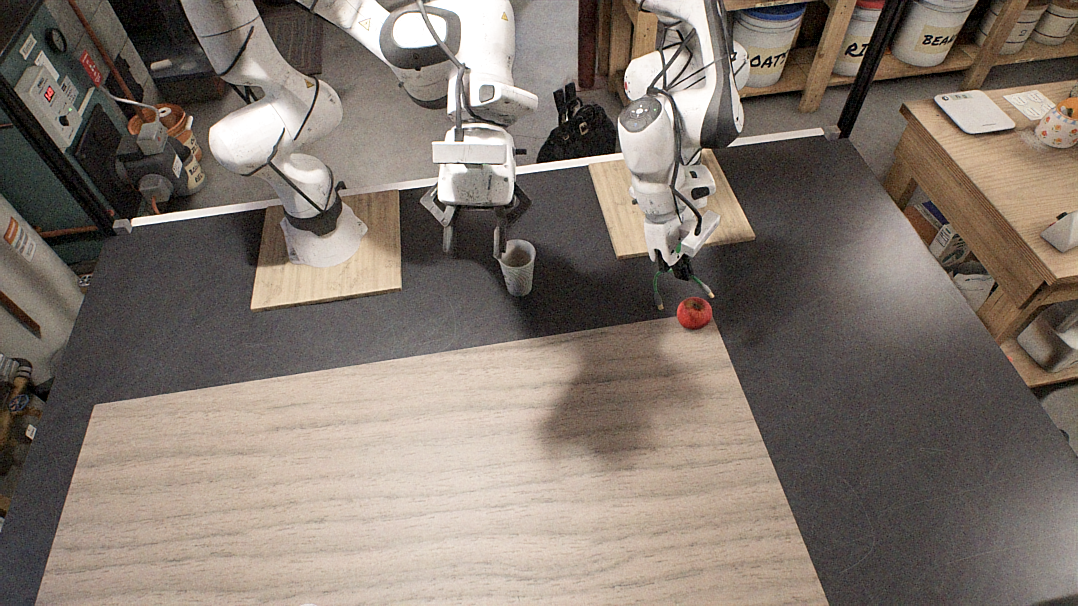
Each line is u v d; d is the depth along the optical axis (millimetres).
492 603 994
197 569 1037
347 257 1434
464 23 828
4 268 1924
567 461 1138
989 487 1085
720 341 1288
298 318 1355
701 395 1212
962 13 2899
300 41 3664
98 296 1409
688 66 1215
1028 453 1120
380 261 1430
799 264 1409
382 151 3027
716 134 1002
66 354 1313
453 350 1292
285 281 1401
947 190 1666
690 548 1038
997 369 1229
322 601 1002
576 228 1497
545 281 1399
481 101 801
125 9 3178
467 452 1154
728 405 1198
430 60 824
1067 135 1576
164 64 3218
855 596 985
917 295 1346
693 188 1047
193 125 3203
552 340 1301
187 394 1245
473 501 1097
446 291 1389
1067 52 3175
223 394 1243
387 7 3893
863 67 1526
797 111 3132
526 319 1336
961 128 1653
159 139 2415
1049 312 1895
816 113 3118
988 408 1178
